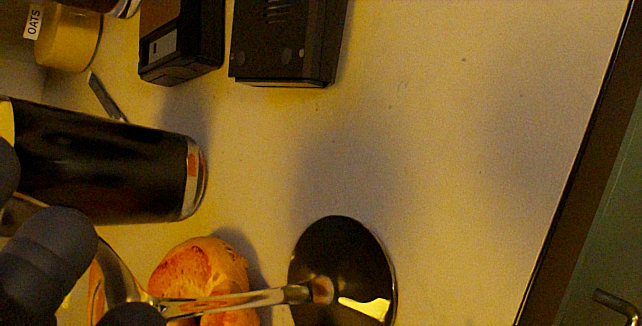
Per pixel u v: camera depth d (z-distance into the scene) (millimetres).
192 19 316
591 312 418
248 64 264
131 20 439
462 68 203
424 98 215
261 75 256
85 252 88
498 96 191
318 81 242
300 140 268
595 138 171
